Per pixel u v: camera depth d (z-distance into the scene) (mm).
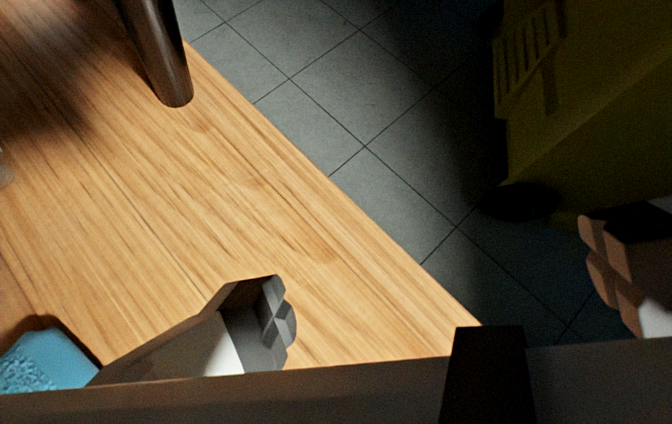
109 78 297
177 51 240
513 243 1181
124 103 287
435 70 1478
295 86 1429
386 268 237
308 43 1525
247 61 1478
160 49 229
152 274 232
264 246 241
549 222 1151
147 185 258
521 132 1043
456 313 226
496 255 1163
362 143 1327
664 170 875
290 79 1443
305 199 256
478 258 1158
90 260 235
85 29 318
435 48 1528
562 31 966
